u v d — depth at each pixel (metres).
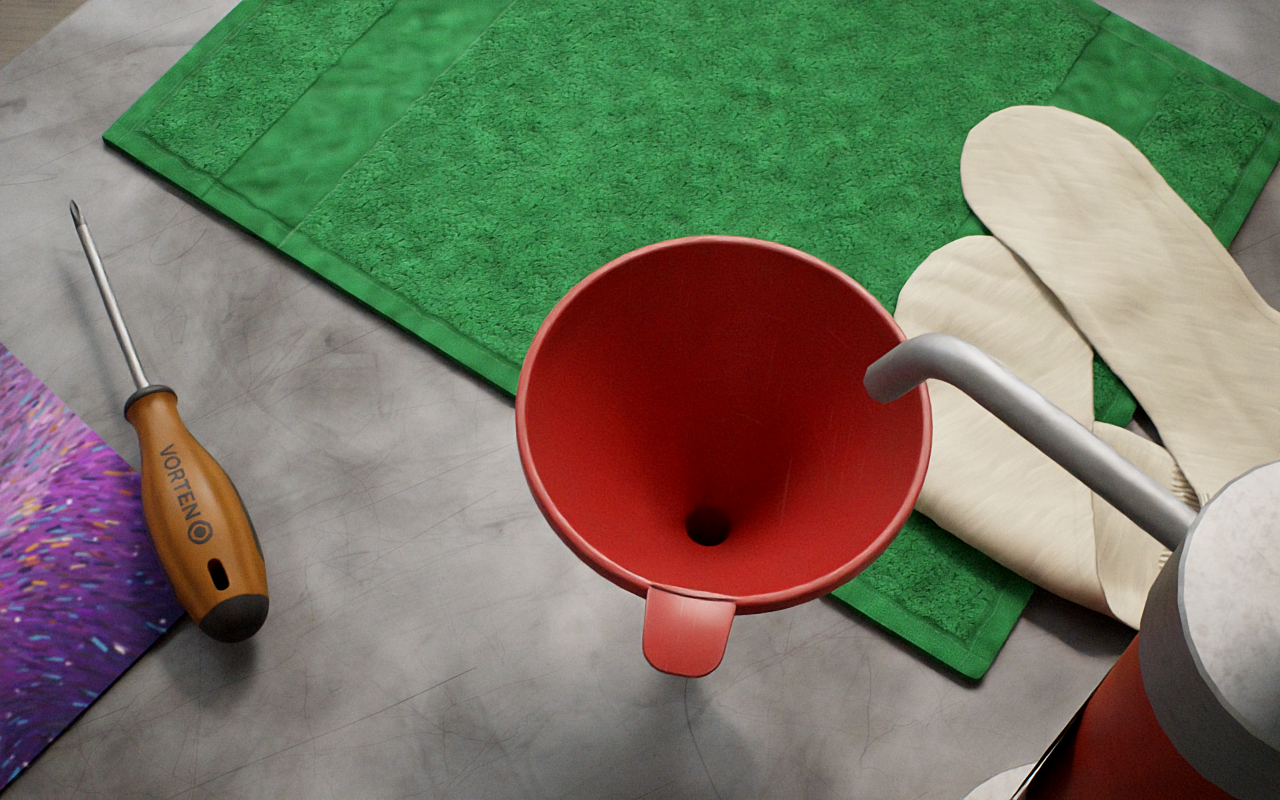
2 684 0.579
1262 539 0.350
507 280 0.657
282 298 0.656
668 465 0.551
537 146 0.686
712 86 0.702
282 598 0.600
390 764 0.573
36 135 0.690
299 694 0.584
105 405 0.633
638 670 0.591
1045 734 0.583
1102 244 0.665
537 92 0.699
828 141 0.691
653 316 0.531
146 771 0.569
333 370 0.642
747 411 0.546
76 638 0.588
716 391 0.545
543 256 0.662
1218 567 0.347
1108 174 0.682
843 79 0.706
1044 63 0.713
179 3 0.723
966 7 0.726
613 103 0.697
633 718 0.583
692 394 0.545
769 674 0.591
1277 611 0.342
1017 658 0.596
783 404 0.540
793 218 0.673
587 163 0.683
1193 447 0.631
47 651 0.585
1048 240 0.667
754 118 0.695
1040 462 0.620
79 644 0.587
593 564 0.475
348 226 0.667
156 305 0.653
